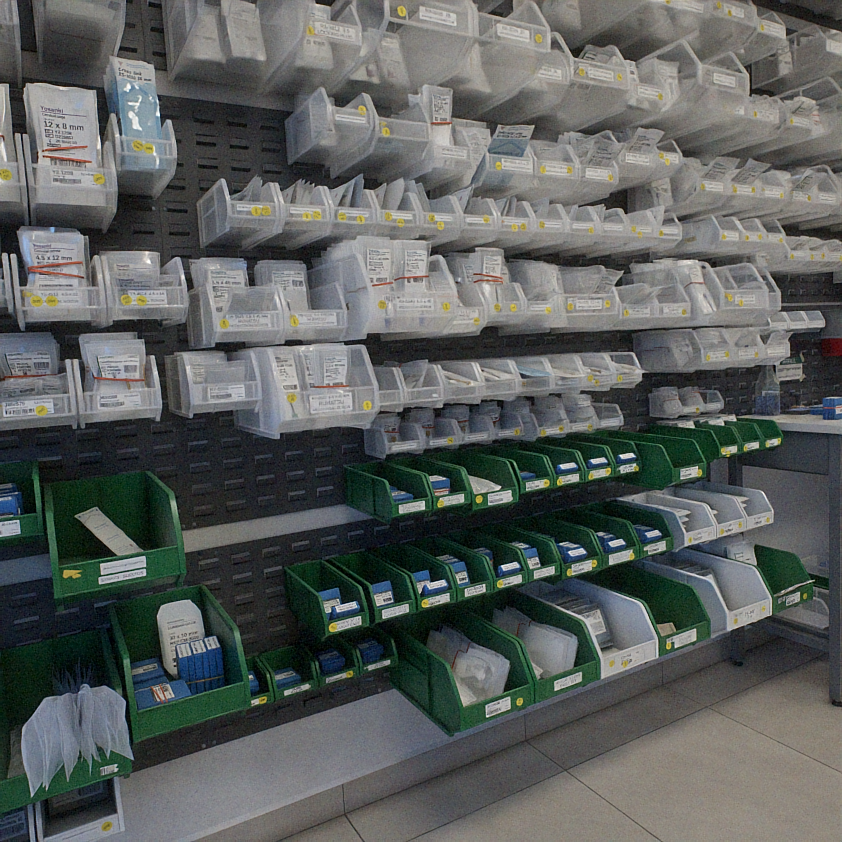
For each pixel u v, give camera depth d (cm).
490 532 198.0
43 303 116.8
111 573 115.4
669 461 182.5
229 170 157.6
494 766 198.3
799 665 248.4
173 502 123.5
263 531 166.8
